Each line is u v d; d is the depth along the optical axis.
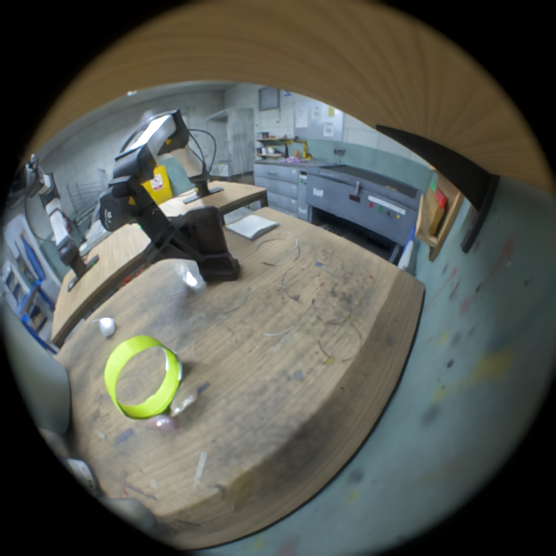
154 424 0.133
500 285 0.064
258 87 1.583
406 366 0.211
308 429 0.158
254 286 0.331
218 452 0.127
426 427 0.072
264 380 0.208
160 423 0.138
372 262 0.385
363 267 0.371
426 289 0.326
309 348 0.243
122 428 0.104
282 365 0.225
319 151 1.875
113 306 0.277
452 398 0.068
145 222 0.224
